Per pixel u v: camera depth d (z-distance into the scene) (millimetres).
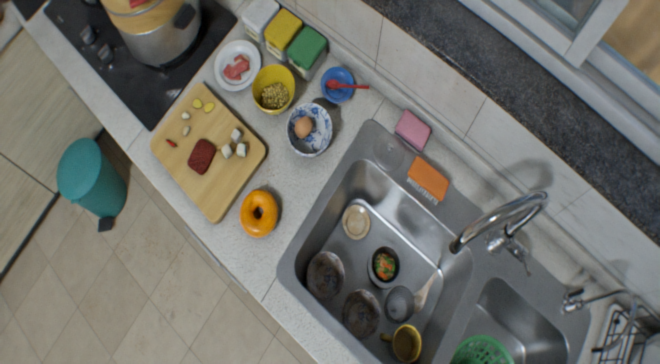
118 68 1097
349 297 1035
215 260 1060
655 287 764
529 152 816
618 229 748
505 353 944
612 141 712
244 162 974
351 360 845
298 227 944
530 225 938
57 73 1487
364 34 966
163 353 1627
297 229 943
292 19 1070
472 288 888
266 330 1662
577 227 845
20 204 1585
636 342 830
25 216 1639
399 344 1034
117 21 895
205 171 960
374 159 996
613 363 817
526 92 748
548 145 722
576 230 854
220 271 1746
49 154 1628
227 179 960
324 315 875
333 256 1069
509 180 929
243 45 1099
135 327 1661
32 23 1185
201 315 1682
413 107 999
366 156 999
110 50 1094
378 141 1005
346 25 993
